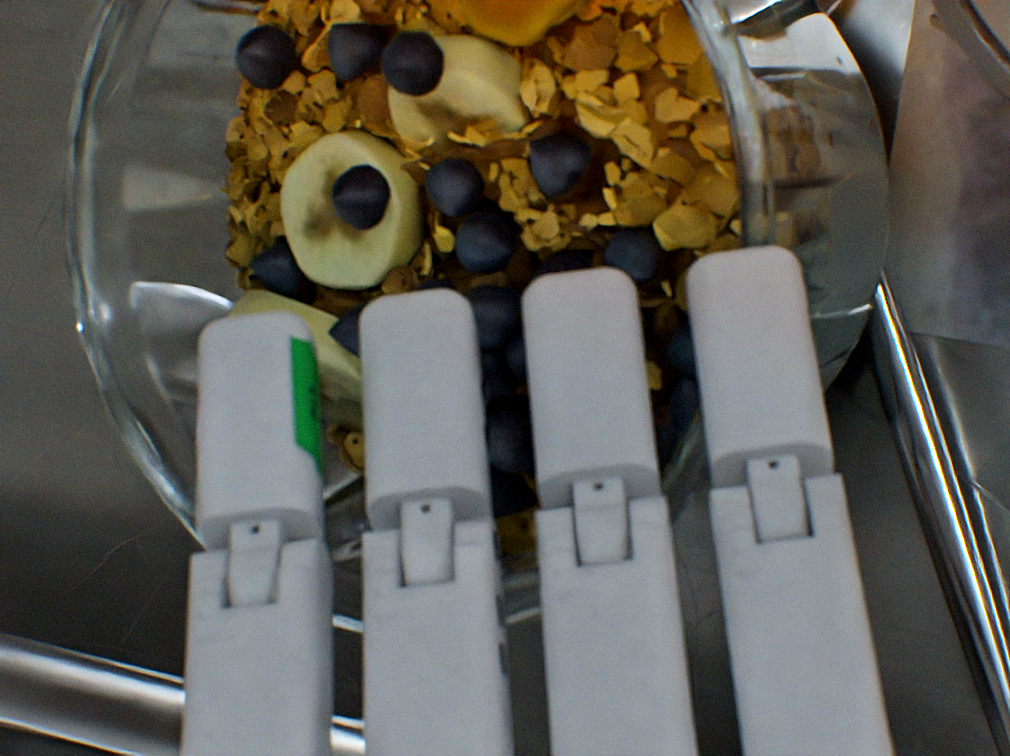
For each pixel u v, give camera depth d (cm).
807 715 24.0
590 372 27.1
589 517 26.2
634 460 26.5
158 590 43.0
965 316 36.8
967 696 37.0
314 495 27.1
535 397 27.2
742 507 26.0
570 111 32.3
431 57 31.9
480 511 27.1
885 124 37.3
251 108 35.5
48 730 36.3
